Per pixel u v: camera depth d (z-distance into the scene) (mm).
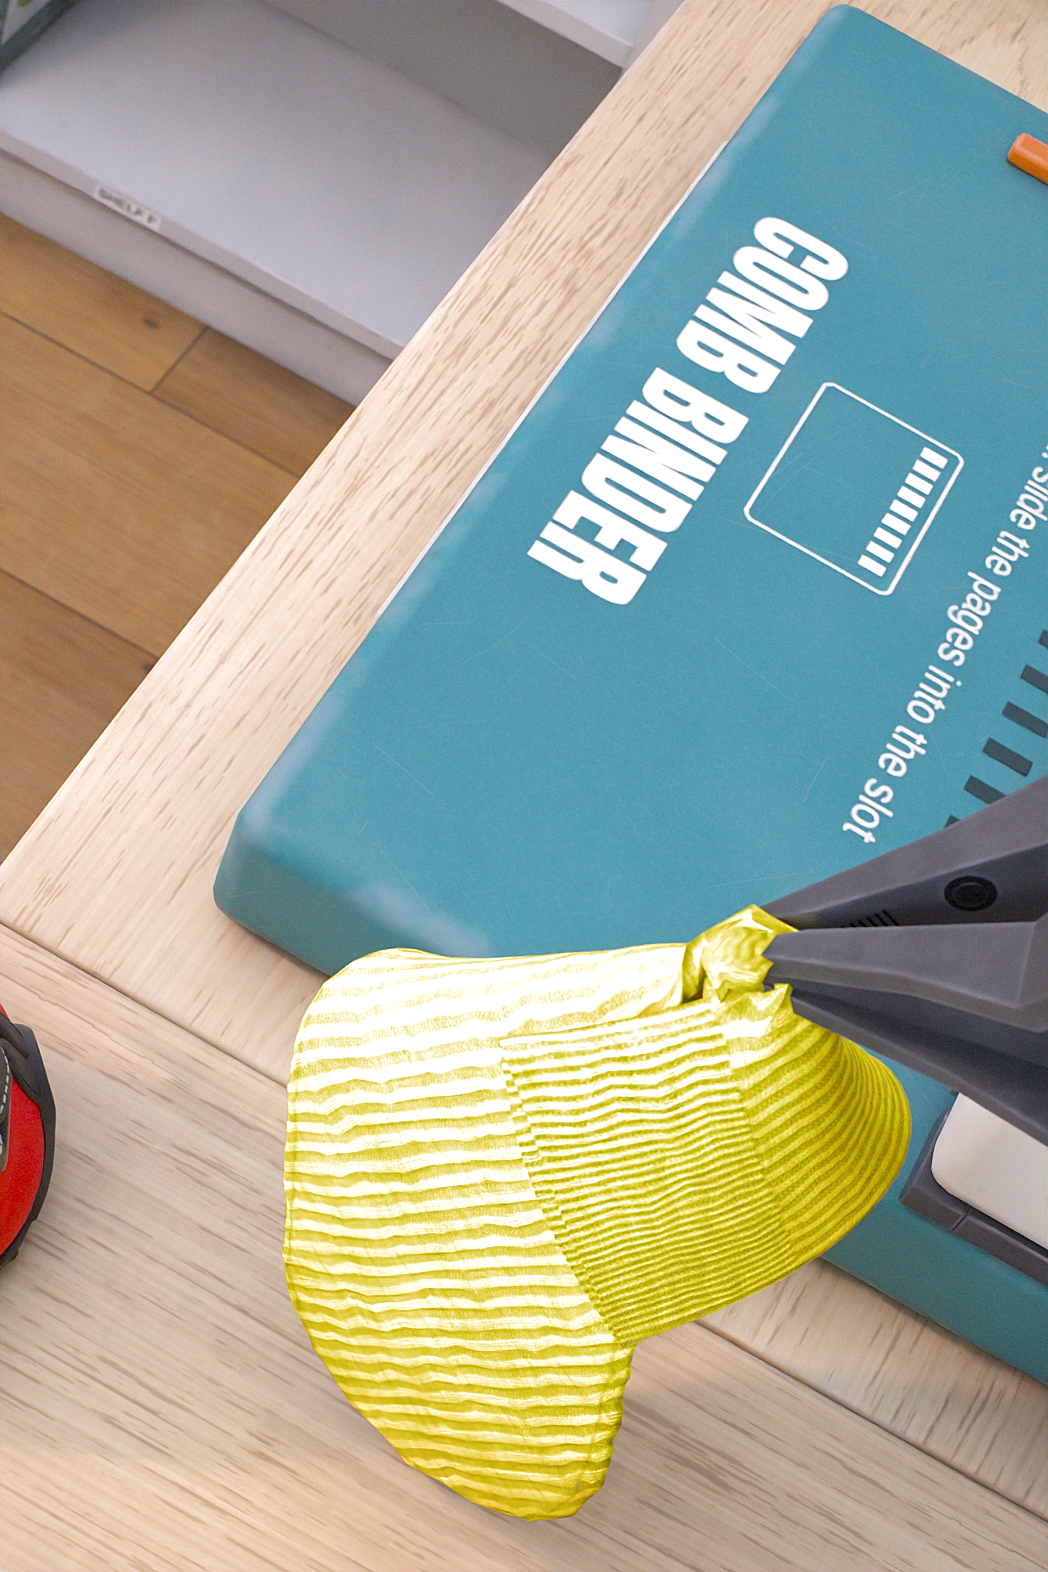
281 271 1930
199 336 2003
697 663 718
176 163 1955
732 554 739
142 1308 643
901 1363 688
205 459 1949
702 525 741
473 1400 592
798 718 718
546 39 1986
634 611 721
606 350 764
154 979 685
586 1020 501
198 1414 634
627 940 671
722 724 710
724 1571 649
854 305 799
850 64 852
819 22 865
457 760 683
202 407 1971
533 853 676
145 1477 623
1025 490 780
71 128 1946
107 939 687
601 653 711
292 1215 597
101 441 1933
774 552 743
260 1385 641
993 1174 633
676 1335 675
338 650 747
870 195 824
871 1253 675
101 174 1932
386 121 2031
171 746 719
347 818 667
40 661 1831
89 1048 671
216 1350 642
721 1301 538
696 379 767
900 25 941
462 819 675
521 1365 574
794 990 476
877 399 782
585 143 870
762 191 812
